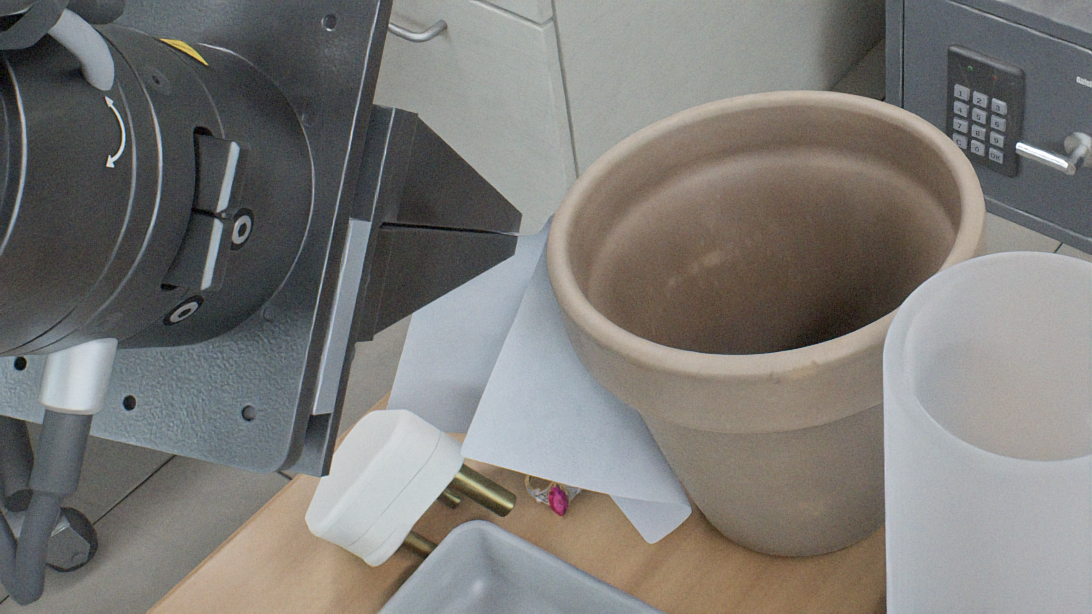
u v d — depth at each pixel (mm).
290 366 348
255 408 348
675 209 497
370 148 368
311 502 487
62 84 280
